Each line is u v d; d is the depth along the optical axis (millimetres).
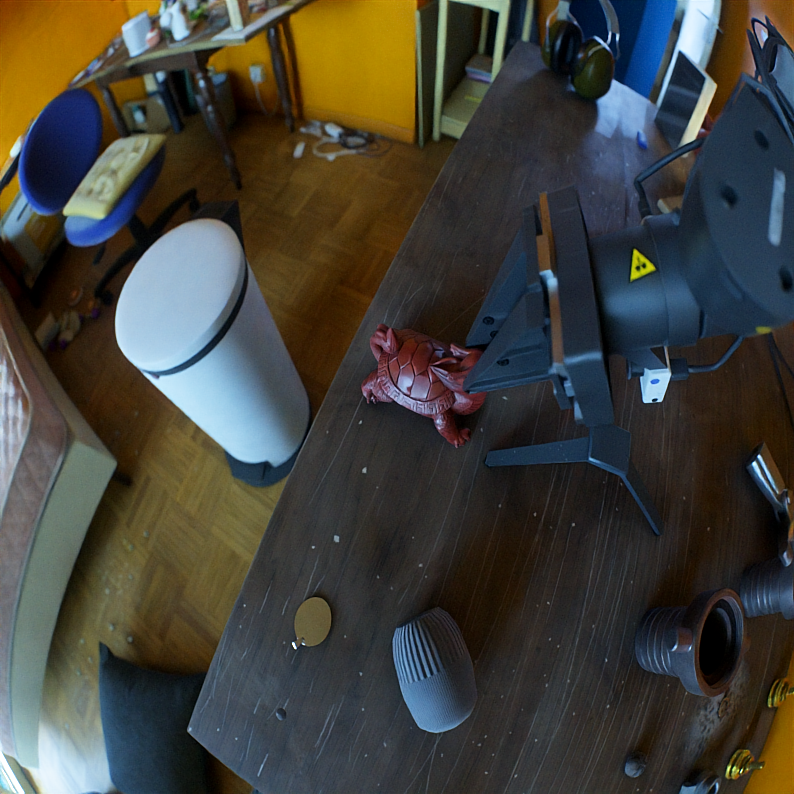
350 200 1483
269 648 257
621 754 216
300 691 247
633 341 159
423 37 1189
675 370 201
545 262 165
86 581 943
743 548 267
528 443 313
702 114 409
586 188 435
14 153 804
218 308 570
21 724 453
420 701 205
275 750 229
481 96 1593
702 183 73
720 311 99
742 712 202
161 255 614
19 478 575
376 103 1521
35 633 642
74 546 811
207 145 1725
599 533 284
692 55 953
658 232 135
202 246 614
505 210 412
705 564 267
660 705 227
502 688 246
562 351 151
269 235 1425
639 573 270
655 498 292
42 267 1350
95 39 1109
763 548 264
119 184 892
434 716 200
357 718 240
